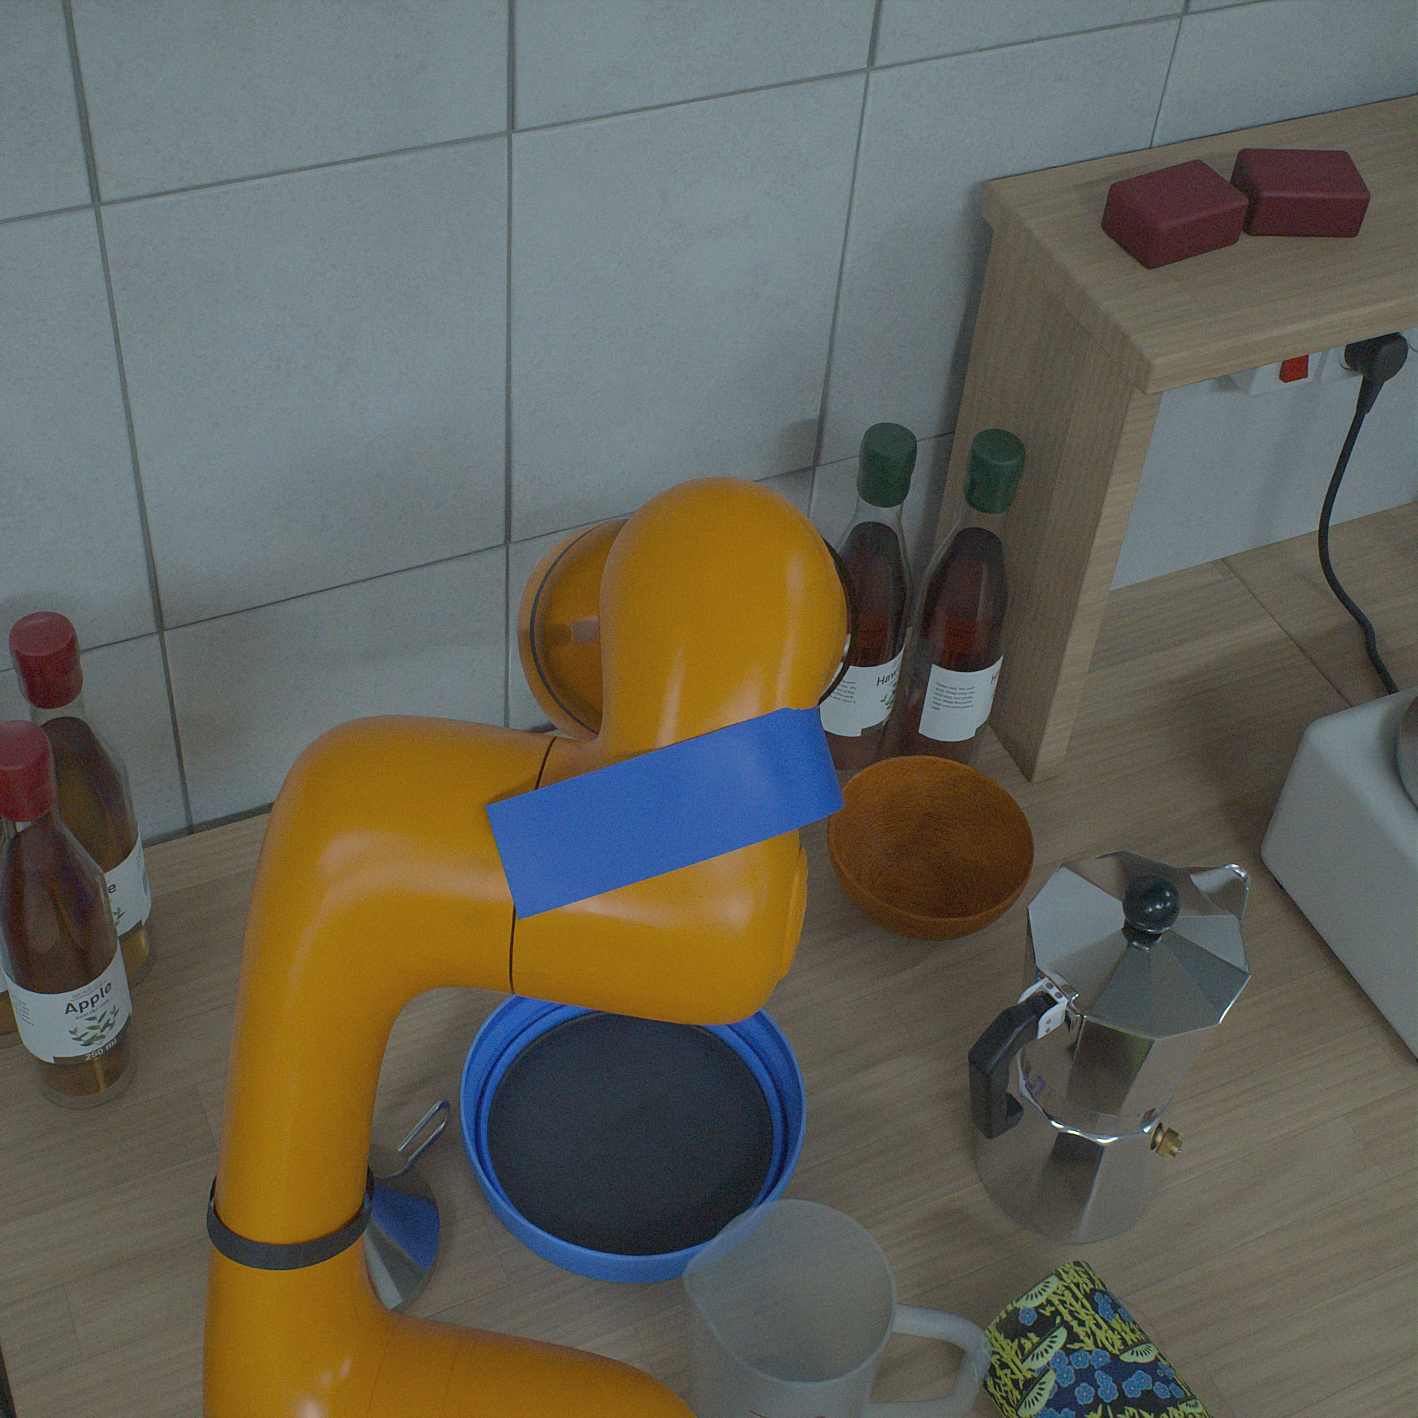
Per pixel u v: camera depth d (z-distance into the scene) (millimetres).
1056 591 1184
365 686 1202
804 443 1232
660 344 1130
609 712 629
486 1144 1050
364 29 930
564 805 612
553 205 1038
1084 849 1235
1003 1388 942
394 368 1061
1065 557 1166
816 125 1079
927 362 1232
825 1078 1107
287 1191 640
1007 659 1257
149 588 1084
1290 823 1184
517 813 613
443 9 940
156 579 1083
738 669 614
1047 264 1092
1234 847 1246
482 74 971
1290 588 1416
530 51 975
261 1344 648
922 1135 1087
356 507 1110
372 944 624
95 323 967
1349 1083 1133
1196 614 1389
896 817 1211
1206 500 1379
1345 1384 1009
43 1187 1024
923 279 1186
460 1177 1047
